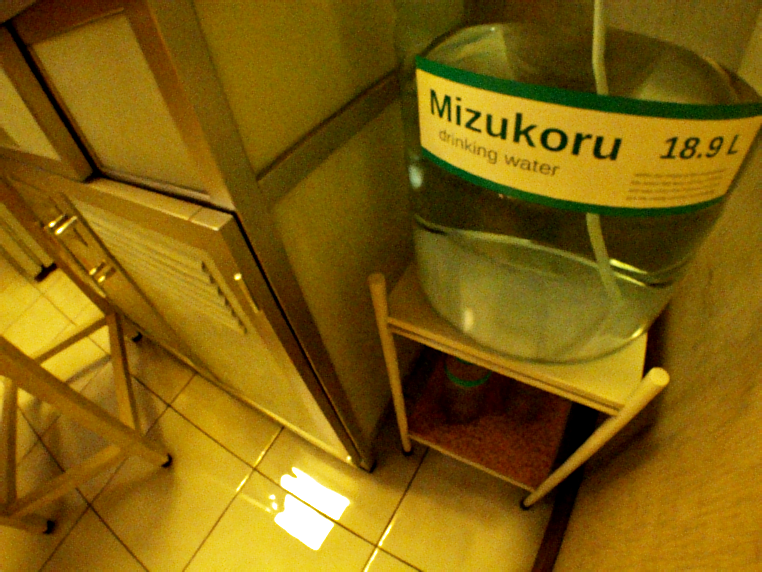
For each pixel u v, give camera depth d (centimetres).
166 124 21.5
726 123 14.0
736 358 24.9
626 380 30.5
